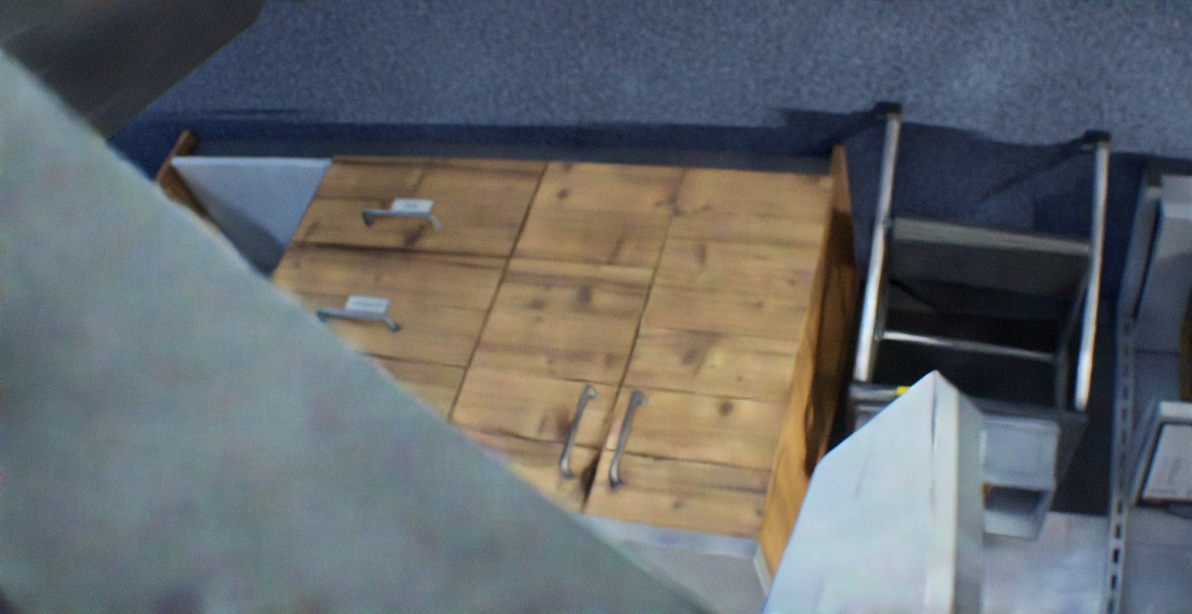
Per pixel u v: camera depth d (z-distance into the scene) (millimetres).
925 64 1860
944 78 1873
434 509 51
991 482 1748
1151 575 1845
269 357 50
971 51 1803
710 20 1920
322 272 2193
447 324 2038
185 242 51
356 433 51
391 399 53
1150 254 2075
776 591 114
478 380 1949
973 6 1721
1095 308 1801
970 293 2323
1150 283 1938
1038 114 1872
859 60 1899
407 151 2428
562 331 1967
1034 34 1727
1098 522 1968
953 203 2134
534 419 1876
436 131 2390
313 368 51
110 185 51
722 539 1650
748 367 1835
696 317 1917
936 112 1947
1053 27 1701
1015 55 1778
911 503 101
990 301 2299
